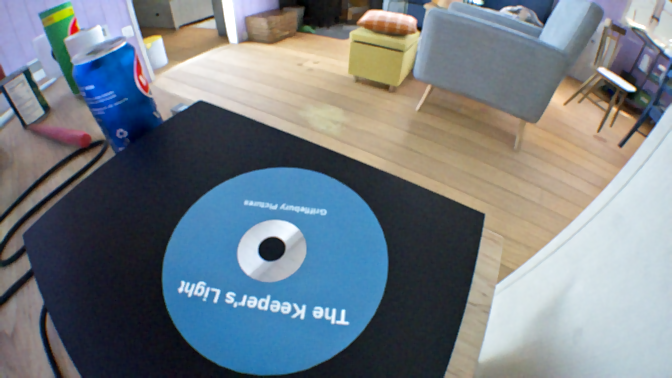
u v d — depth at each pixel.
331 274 0.118
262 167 0.168
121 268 0.110
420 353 0.094
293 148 0.183
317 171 0.168
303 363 0.090
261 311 0.104
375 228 0.137
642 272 0.082
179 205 0.143
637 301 0.077
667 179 0.081
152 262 0.115
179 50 2.251
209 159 0.172
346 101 1.498
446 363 0.090
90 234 0.121
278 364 0.089
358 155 1.157
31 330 0.100
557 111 1.689
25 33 0.750
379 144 1.220
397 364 0.091
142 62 1.574
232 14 2.076
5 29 0.624
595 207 0.152
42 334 0.095
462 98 1.637
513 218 0.933
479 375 0.199
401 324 0.103
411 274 0.120
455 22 0.993
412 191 0.159
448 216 0.146
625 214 0.112
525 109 1.045
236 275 0.115
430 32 1.086
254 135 0.193
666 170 0.083
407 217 0.145
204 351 0.089
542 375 0.120
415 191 0.159
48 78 0.437
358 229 0.136
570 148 1.329
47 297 0.089
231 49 2.178
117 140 0.197
